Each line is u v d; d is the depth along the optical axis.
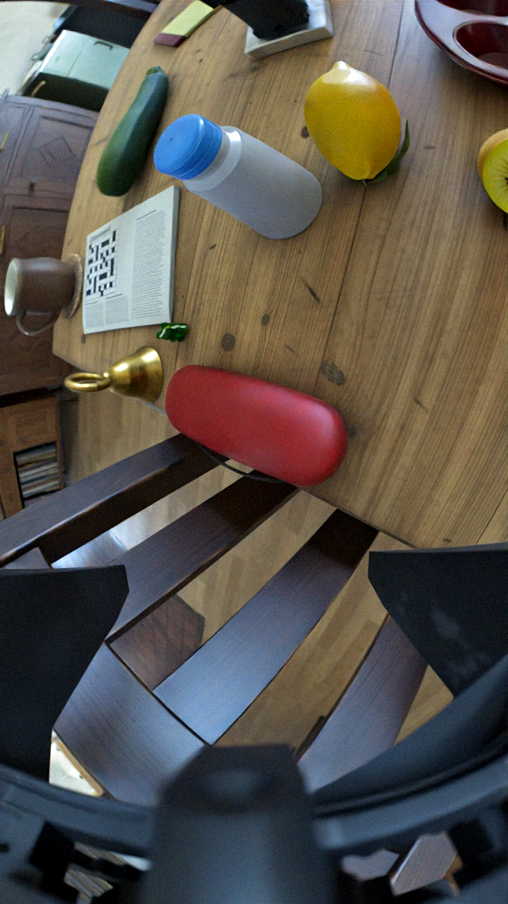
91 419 1.963
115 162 0.219
